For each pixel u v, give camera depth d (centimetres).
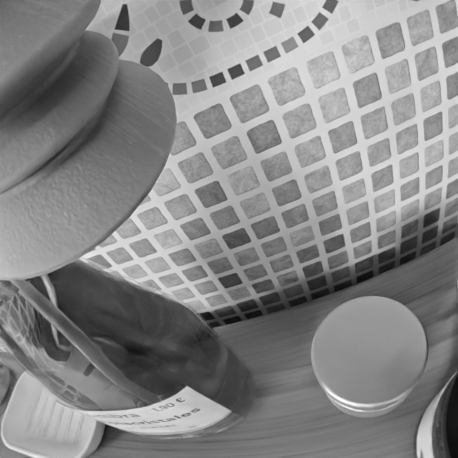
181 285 21.4
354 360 10.0
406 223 16.3
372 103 12.4
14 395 21.0
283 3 10.6
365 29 10.5
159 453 13.8
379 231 16.9
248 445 12.0
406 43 10.4
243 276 20.2
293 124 13.6
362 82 11.9
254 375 15.6
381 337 10.0
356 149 13.9
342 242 17.6
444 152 13.1
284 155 14.6
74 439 16.1
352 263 18.7
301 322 16.9
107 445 15.5
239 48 12.0
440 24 9.4
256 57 12.1
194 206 17.0
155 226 18.2
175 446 13.8
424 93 11.5
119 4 11.3
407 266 14.9
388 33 10.4
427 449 5.3
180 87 13.3
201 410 10.4
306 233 17.4
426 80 11.1
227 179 15.8
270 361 15.9
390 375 8.4
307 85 12.5
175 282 21.2
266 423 12.6
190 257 19.5
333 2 10.2
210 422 11.2
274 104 13.2
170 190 16.6
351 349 10.5
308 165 14.8
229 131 14.2
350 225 16.8
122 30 12.0
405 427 8.3
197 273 20.4
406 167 14.0
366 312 11.4
